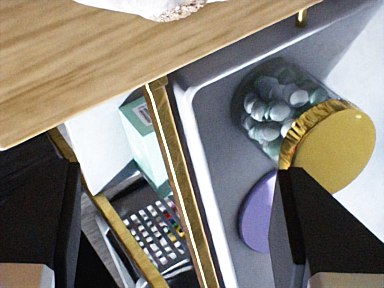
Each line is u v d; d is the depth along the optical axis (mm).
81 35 306
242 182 702
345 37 673
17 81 303
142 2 253
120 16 309
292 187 158
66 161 161
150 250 1260
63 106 317
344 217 151
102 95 323
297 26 606
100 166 1076
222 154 676
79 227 166
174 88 594
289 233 148
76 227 158
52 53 304
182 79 589
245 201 711
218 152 672
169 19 273
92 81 318
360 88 711
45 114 316
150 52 323
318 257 141
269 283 786
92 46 310
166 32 322
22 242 139
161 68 330
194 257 694
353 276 133
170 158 620
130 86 327
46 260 136
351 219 151
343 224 149
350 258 141
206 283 708
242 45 604
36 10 293
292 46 652
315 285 132
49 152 1261
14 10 289
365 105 724
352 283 131
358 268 139
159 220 1405
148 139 998
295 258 143
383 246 145
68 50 306
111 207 1075
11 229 142
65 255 140
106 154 1071
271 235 168
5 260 135
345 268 139
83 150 1051
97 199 1091
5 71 299
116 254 1288
